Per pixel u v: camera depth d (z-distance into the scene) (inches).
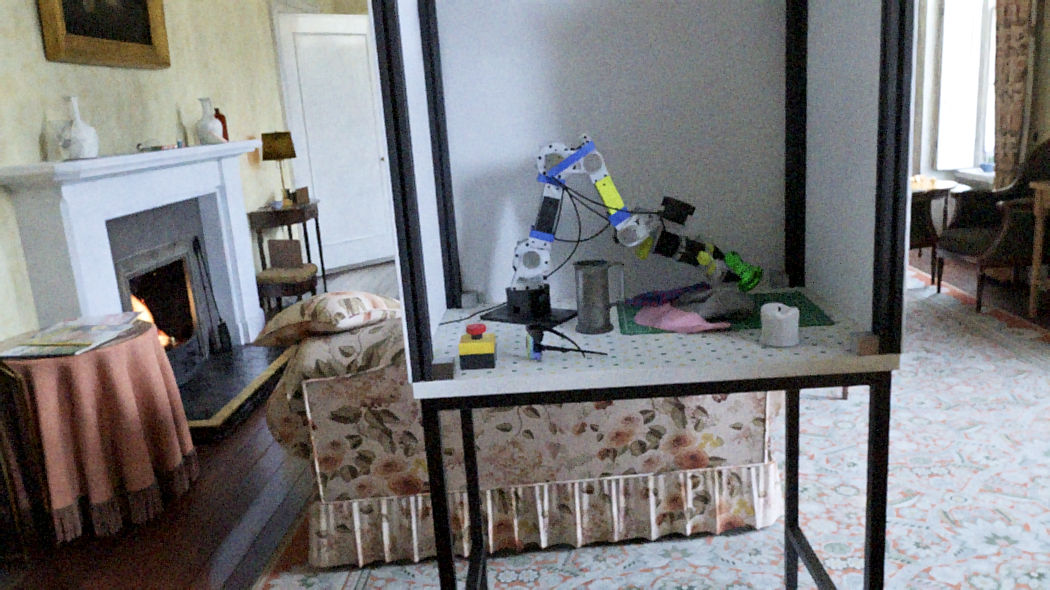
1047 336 166.35
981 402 135.52
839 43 66.87
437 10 76.28
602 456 98.20
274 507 116.91
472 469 85.37
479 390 60.00
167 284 186.07
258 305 211.69
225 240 197.01
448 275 80.60
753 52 76.57
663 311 72.16
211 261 198.10
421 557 99.12
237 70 229.06
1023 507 102.13
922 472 113.03
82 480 113.08
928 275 224.31
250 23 240.87
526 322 73.31
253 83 240.48
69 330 117.08
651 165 79.22
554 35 76.59
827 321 67.67
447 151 77.80
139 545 108.92
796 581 87.64
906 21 53.39
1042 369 148.36
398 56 54.58
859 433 126.99
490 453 97.15
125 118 168.71
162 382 118.02
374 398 94.26
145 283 185.11
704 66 76.96
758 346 62.72
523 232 81.02
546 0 75.87
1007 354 157.50
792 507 85.63
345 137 286.83
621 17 76.09
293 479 125.61
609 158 79.15
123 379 111.75
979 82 258.31
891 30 53.54
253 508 117.07
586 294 68.55
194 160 179.95
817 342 62.65
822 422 132.11
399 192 56.74
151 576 101.12
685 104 77.81
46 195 132.24
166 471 118.21
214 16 215.72
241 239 203.17
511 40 76.77
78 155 140.04
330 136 282.64
